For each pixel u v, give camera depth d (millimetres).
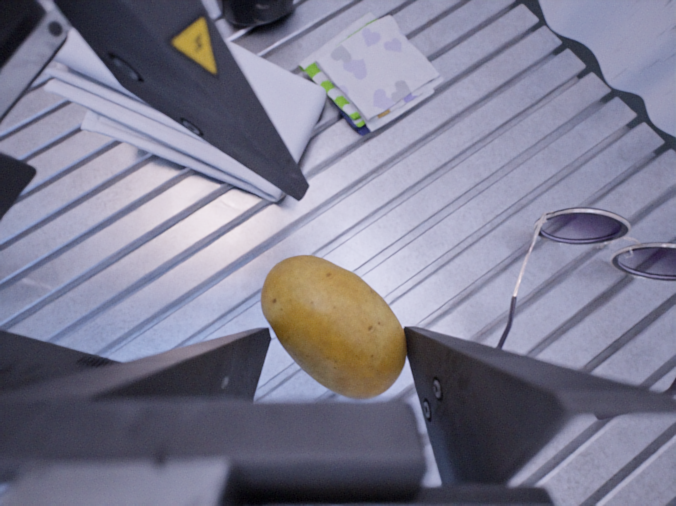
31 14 63
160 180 257
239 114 66
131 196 254
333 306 104
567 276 236
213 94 59
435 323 230
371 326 107
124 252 252
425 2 290
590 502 209
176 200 253
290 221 248
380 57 263
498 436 53
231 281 239
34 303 239
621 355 223
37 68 69
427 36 282
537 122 262
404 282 236
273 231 246
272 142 78
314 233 245
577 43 385
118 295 241
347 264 240
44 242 248
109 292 238
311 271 110
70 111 272
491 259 239
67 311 236
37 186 260
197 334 239
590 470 208
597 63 380
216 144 91
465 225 245
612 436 212
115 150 263
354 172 256
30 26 63
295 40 292
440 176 254
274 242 257
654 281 233
